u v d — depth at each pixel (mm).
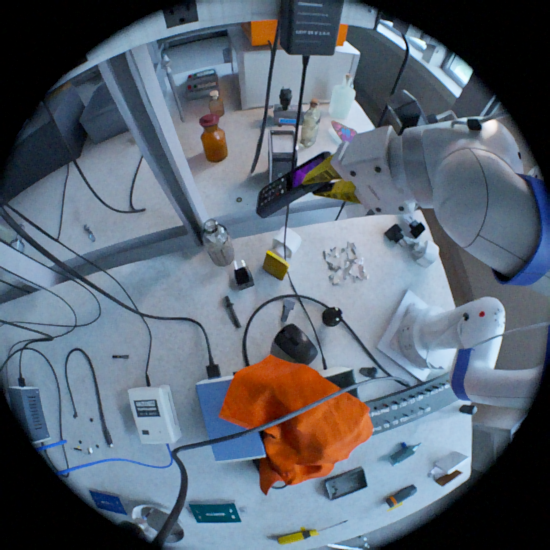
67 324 559
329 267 606
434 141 147
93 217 651
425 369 525
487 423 844
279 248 568
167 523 98
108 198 669
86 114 598
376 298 591
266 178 681
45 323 555
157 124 258
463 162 113
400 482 451
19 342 527
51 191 692
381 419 482
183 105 790
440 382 501
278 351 557
